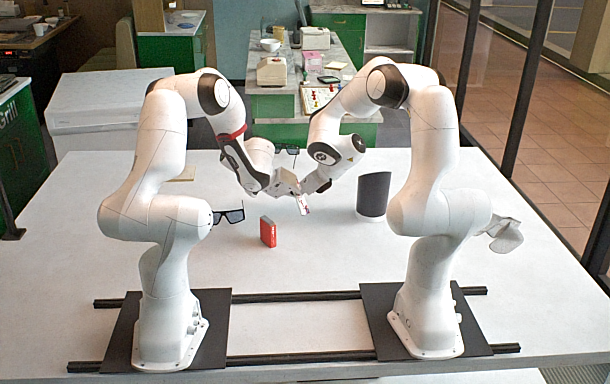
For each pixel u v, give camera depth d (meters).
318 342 1.318
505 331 1.370
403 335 1.300
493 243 1.729
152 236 1.118
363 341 1.326
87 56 5.215
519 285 1.542
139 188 1.116
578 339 1.347
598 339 1.348
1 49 3.972
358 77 1.342
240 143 1.445
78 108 2.362
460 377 1.853
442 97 1.158
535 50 3.071
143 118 1.144
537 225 1.842
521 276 1.580
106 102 2.438
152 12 3.956
